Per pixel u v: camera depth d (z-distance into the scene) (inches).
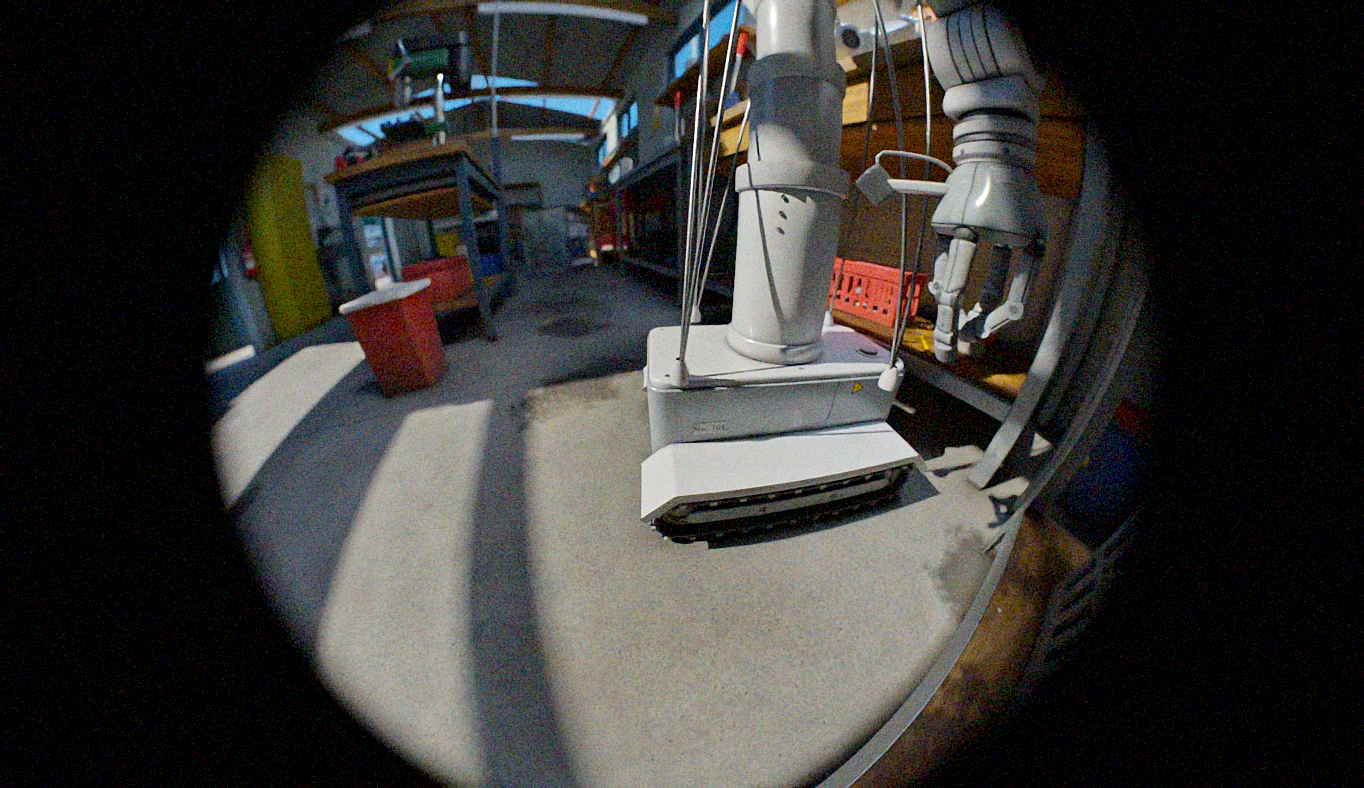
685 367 14.47
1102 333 14.99
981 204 4.34
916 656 8.48
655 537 16.24
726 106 38.50
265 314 48.45
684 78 64.18
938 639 8.84
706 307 64.25
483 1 39.43
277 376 32.10
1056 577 6.20
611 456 22.52
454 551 13.62
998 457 15.42
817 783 4.54
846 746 5.71
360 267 30.00
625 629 11.29
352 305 21.80
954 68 3.55
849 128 20.99
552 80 123.00
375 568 10.88
